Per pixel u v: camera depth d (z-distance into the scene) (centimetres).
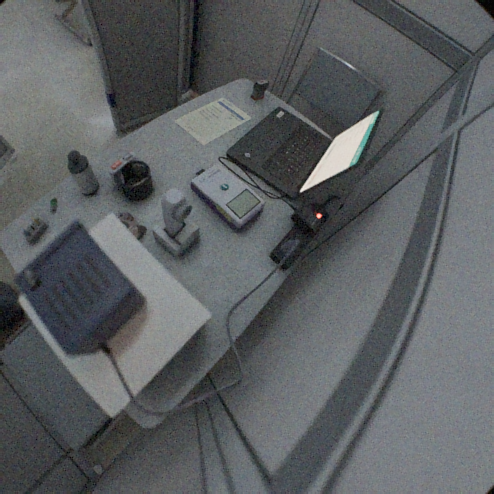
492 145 22.3
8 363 56.7
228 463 20.9
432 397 10.6
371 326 22.4
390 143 105.8
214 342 48.2
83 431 55.3
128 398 25.2
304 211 56.4
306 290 57.7
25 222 47.4
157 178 59.0
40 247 46.4
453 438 8.5
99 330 21.2
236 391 41.3
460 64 66.1
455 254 17.2
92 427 56.3
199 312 31.0
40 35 177.4
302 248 56.5
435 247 20.6
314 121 129.5
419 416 10.4
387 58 79.2
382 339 18.3
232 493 16.8
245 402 33.8
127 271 30.8
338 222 91.4
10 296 91.1
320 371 24.2
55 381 58.4
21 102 144.4
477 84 44.4
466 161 25.3
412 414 10.9
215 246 55.7
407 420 10.8
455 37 63.3
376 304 24.7
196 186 56.4
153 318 29.5
